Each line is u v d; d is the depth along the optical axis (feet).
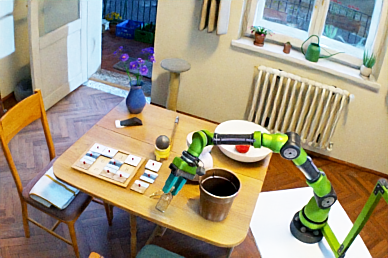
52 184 5.518
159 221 4.177
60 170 4.676
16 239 6.097
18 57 10.568
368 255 4.117
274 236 4.411
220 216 4.215
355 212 8.003
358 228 3.505
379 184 3.195
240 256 6.718
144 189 4.572
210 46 9.594
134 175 4.805
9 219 6.495
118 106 6.313
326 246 4.289
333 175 9.313
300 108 9.481
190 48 9.842
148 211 4.286
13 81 10.670
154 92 11.013
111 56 14.311
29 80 10.967
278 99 9.605
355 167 9.598
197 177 4.694
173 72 9.334
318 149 9.861
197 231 4.105
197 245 6.819
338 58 8.777
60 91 10.639
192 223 4.207
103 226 6.904
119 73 13.015
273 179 8.871
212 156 5.405
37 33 8.660
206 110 10.637
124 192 4.512
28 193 5.377
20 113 5.349
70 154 5.002
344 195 8.552
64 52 10.302
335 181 9.031
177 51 10.035
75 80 11.354
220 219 4.262
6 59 9.999
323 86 8.506
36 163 8.195
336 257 3.837
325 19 8.472
